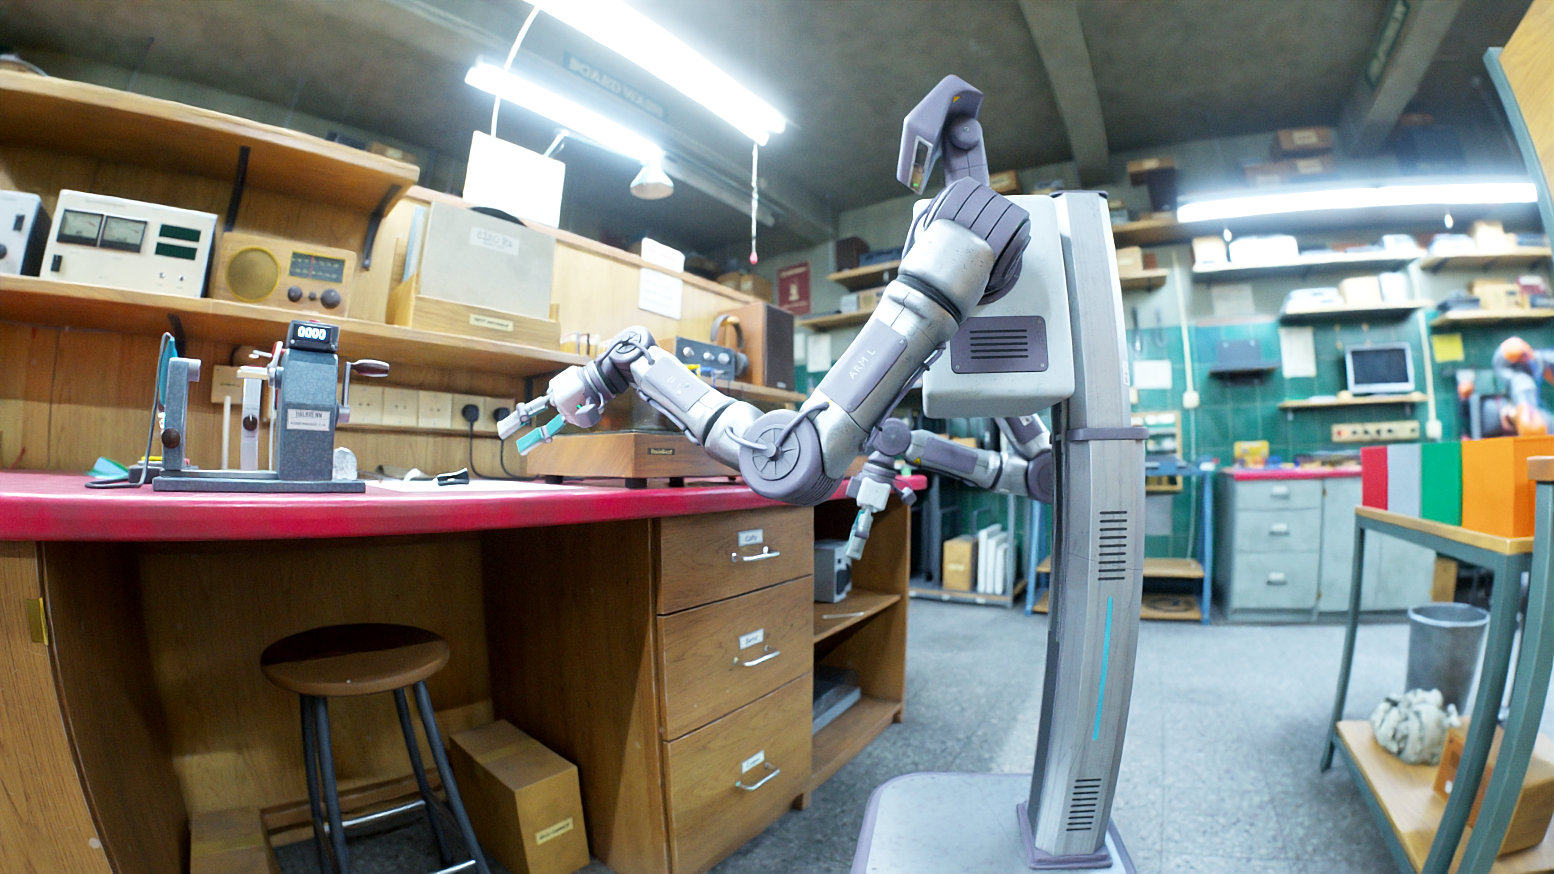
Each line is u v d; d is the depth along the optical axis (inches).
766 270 197.32
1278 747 42.13
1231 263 103.03
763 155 142.75
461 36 74.78
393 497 20.12
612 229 177.84
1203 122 103.34
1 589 7.06
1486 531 16.69
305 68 80.08
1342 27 57.70
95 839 7.62
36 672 7.66
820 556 64.42
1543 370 43.93
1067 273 27.29
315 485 19.42
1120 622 24.66
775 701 42.83
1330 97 78.05
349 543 38.13
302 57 76.59
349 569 38.82
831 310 180.18
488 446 50.92
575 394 29.27
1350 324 89.68
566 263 58.80
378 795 34.91
